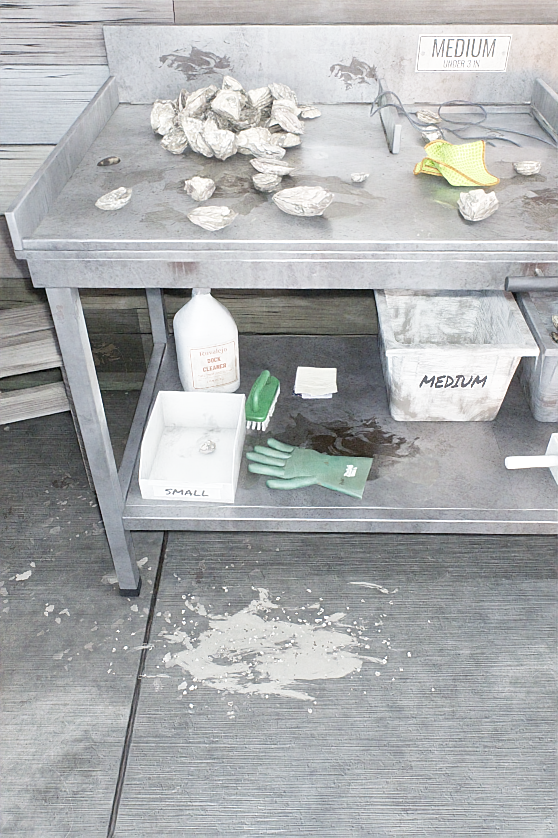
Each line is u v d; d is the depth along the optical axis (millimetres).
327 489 1532
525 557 1723
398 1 1516
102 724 1405
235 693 1454
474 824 1260
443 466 1585
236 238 1031
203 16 1541
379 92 1558
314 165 1305
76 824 1263
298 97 1596
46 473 1958
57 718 1415
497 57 1534
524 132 1476
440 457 1608
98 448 1339
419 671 1490
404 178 1254
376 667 1498
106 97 1498
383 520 1463
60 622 1587
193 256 1044
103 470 1376
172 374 1860
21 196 1049
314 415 1726
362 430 1682
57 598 1637
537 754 1355
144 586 1662
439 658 1514
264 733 1389
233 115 1314
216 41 1525
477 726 1398
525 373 1756
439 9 1524
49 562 1718
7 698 1448
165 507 1493
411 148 1373
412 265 1049
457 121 1549
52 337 1675
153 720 1411
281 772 1332
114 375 2177
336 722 1406
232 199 1186
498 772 1330
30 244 1036
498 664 1502
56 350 1633
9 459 2003
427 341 1959
